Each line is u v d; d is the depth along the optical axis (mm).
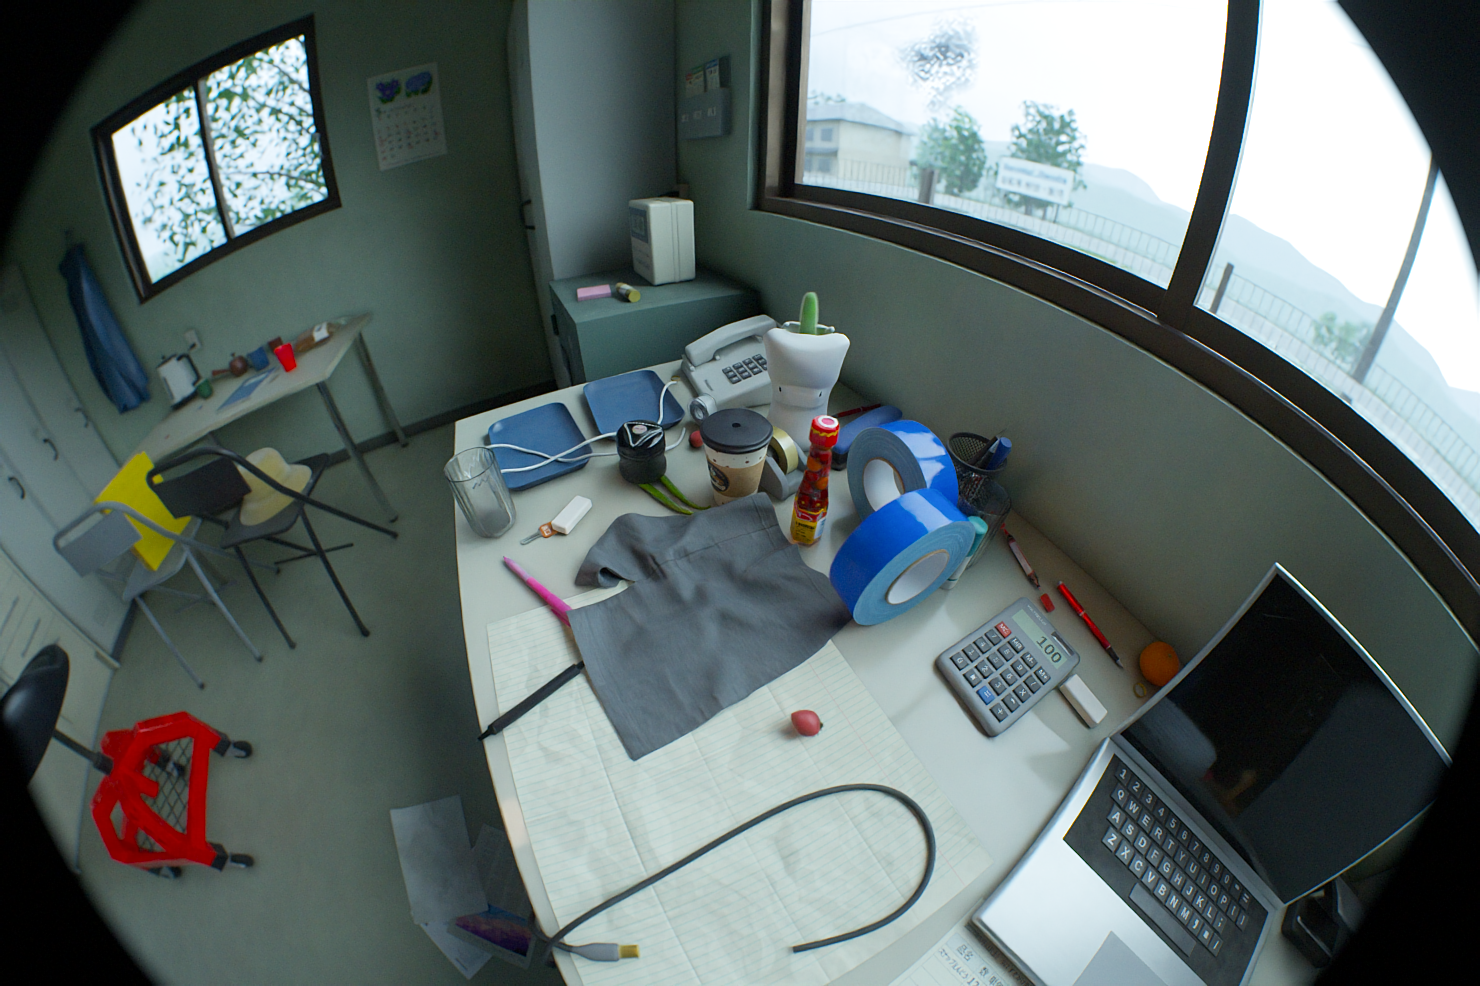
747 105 723
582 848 251
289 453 1545
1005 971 158
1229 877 133
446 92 1100
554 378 2183
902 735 328
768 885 236
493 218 1549
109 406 735
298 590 1146
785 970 184
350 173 1086
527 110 897
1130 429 366
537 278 1667
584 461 584
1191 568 323
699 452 632
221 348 1088
